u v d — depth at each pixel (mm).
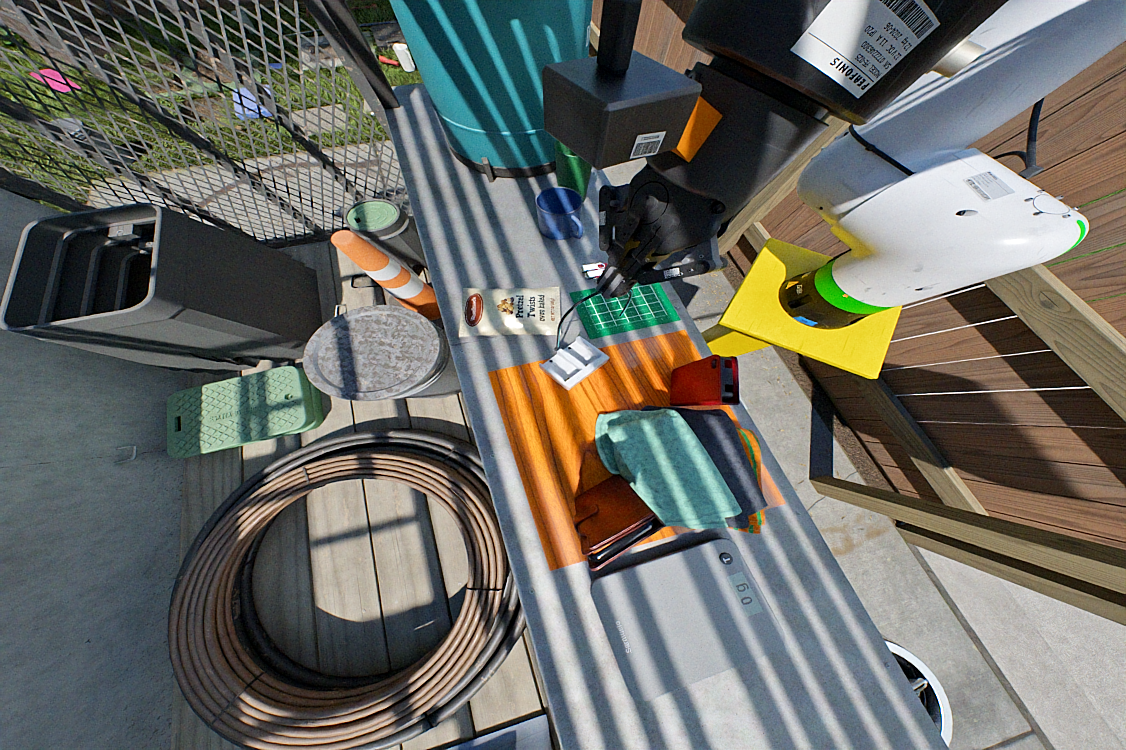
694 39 107
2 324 597
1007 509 956
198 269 730
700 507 339
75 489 683
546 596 372
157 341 725
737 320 502
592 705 337
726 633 348
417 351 636
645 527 257
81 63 577
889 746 330
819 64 93
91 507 695
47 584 607
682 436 365
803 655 356
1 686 529
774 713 337
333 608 768
